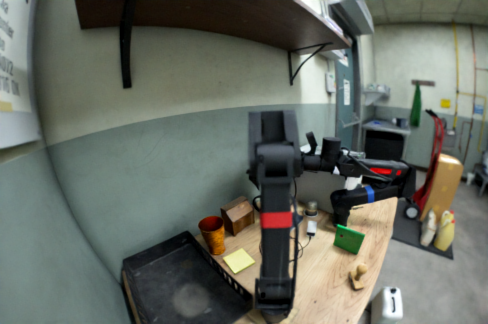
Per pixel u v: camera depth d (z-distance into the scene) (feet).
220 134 2.039
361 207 2.211
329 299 1.105
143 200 1.570
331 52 3.014
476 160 4.673
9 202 0.340
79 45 0.842
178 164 1.764
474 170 4.848
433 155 4.147
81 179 1.125
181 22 1.255
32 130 0.604
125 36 0.895
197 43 1.555
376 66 8.175
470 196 4.286
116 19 0.881
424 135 7.167
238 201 2.150
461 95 4.656
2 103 0.301
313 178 2.299
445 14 3.148
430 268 2.567
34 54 0.592
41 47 0.615
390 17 5.634
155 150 1.566
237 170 2.343
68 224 0.923
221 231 1.651
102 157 1.232
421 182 6.606
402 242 3.725
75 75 0.906
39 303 0.276
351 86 5.755
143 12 0.924
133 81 1.265
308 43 2.070
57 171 0.962
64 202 0.984
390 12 5.166
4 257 0.213
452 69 4.589
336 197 1.811
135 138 1.409
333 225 1.934
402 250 3.474
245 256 1.682
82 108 1.024
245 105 2.192
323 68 3.452
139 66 1.259
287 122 0.928
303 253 1.663
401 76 7.206
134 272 1.452
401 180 1.539
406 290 2.382
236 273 1.498
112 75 1.124
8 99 0.346
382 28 6.794
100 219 1.284
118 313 0.962
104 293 0.958
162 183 1.682
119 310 1.021
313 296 1.168
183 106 1.656
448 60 4.579
